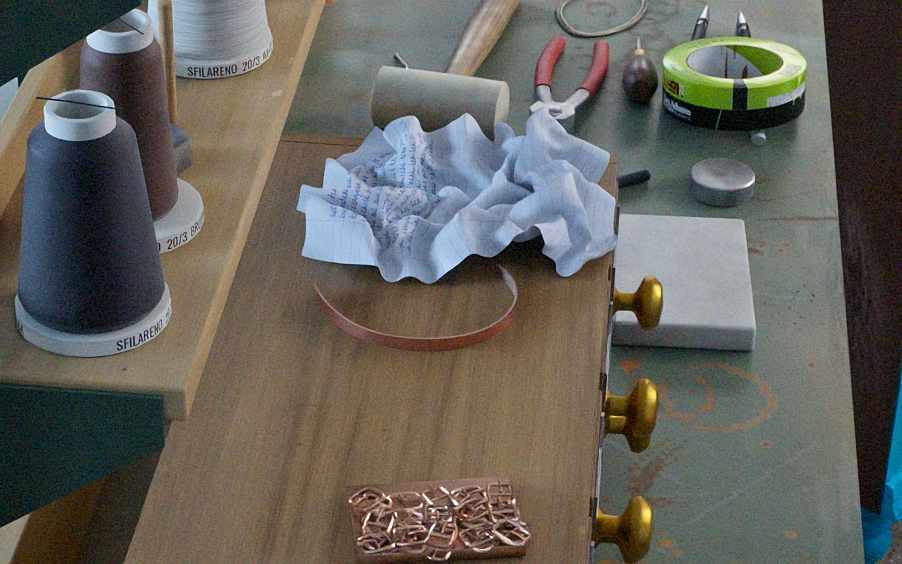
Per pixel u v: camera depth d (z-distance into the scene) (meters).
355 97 1.967
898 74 2.524
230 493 1.186
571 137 1.433
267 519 1.169
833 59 2.567
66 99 1.056
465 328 1.316
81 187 1.039
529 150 1.422
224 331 1.309
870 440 2.760
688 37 2.072
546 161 1.420
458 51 1.975
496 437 1.231
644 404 1.357
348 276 1.360
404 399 1.258
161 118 1.134
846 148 2.606
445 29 2.076
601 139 1.914
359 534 1.149
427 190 1.438
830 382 1.629
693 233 1.754
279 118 1.276
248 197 1.198
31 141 1.047
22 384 1.061
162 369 1.067
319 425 1.237
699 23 2.073
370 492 1.174
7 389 1.060
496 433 1.234
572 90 1.984
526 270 1.369
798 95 1.916
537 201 1.383
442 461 1.212
